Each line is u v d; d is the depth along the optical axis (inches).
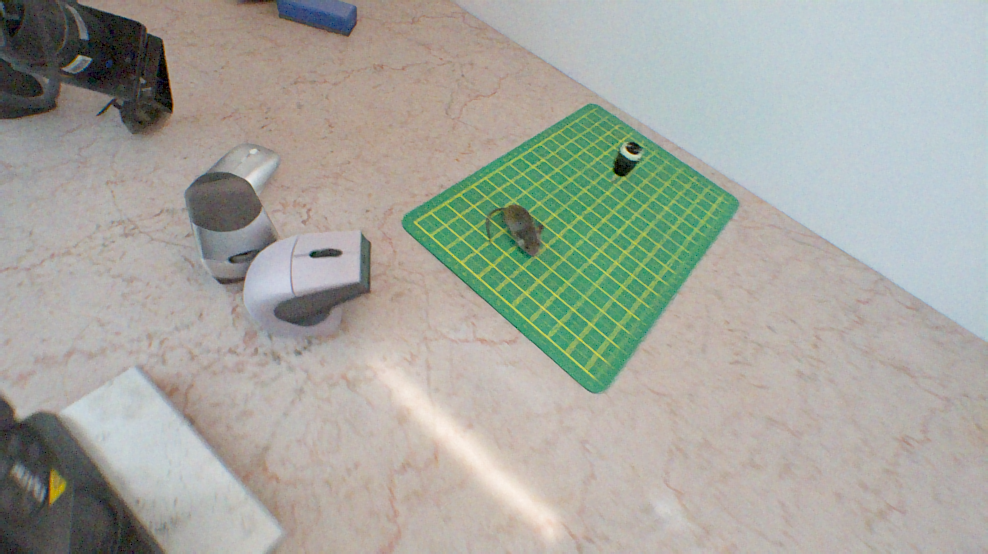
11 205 15.88
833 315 22.59
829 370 20.35
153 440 12.19
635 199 24.17
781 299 22.39
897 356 21.93
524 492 14.26
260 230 15.04
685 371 18.46
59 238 15.58
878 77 20.72
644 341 18.87
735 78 24.37
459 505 13.61
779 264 23.97
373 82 25.01
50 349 13.50
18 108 17.91
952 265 23.16
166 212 17.16
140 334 14.35
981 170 20.37
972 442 19.83
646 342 18.87
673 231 23.35
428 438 14.55
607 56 28.07
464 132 24.29
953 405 20.88
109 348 13.90
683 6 23.93
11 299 14.07
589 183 24.05
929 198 22.14
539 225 21.30
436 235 19.47
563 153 25.08
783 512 15.89
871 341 22.12
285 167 19.87
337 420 14.22
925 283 24.40
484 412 15.48
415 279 18.02
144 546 10.59
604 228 22.24
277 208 18.48
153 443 12.15
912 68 19.84
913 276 24.57
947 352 22.97
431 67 27.25
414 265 18.41
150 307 14.92
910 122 20.93
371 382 15.18
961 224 21.95
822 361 20.58
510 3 30.09
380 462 13.80
